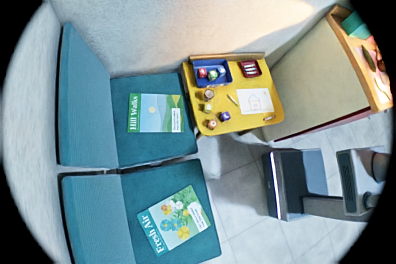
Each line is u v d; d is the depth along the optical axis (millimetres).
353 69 706
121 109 860
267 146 1469
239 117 921
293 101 1113
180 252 731
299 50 988
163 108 901
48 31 446
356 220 715
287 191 1122
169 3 585
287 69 1112
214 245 768
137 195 765
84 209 421
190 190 814
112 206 585
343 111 795
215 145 1376
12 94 282
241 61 1004
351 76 723
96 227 451
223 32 795
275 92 1020
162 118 885
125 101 876
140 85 917
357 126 1793
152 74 950
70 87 475
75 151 444
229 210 1256
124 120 848
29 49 347
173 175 822
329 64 822
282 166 1167
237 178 1337
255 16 729
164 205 772
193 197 808
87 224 414
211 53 936
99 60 778
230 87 963
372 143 1787
